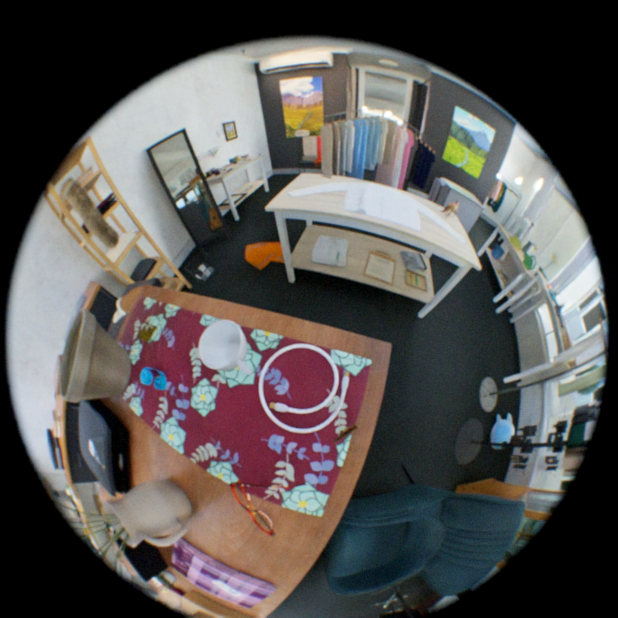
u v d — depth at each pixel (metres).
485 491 0.490
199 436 0.287
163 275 1.467
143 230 0.787
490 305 1.352
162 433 0.285
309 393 0.314
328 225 1.802
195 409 0.307
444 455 0.907
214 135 1.011
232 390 0.321
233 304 0.392
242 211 2.075
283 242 1.082
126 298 0.541
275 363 0.337
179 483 0.241
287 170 2.569
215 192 1.724
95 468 0.135
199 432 0.290
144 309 0.416
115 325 0.560
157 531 0.093
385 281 1.208
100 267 0.716
